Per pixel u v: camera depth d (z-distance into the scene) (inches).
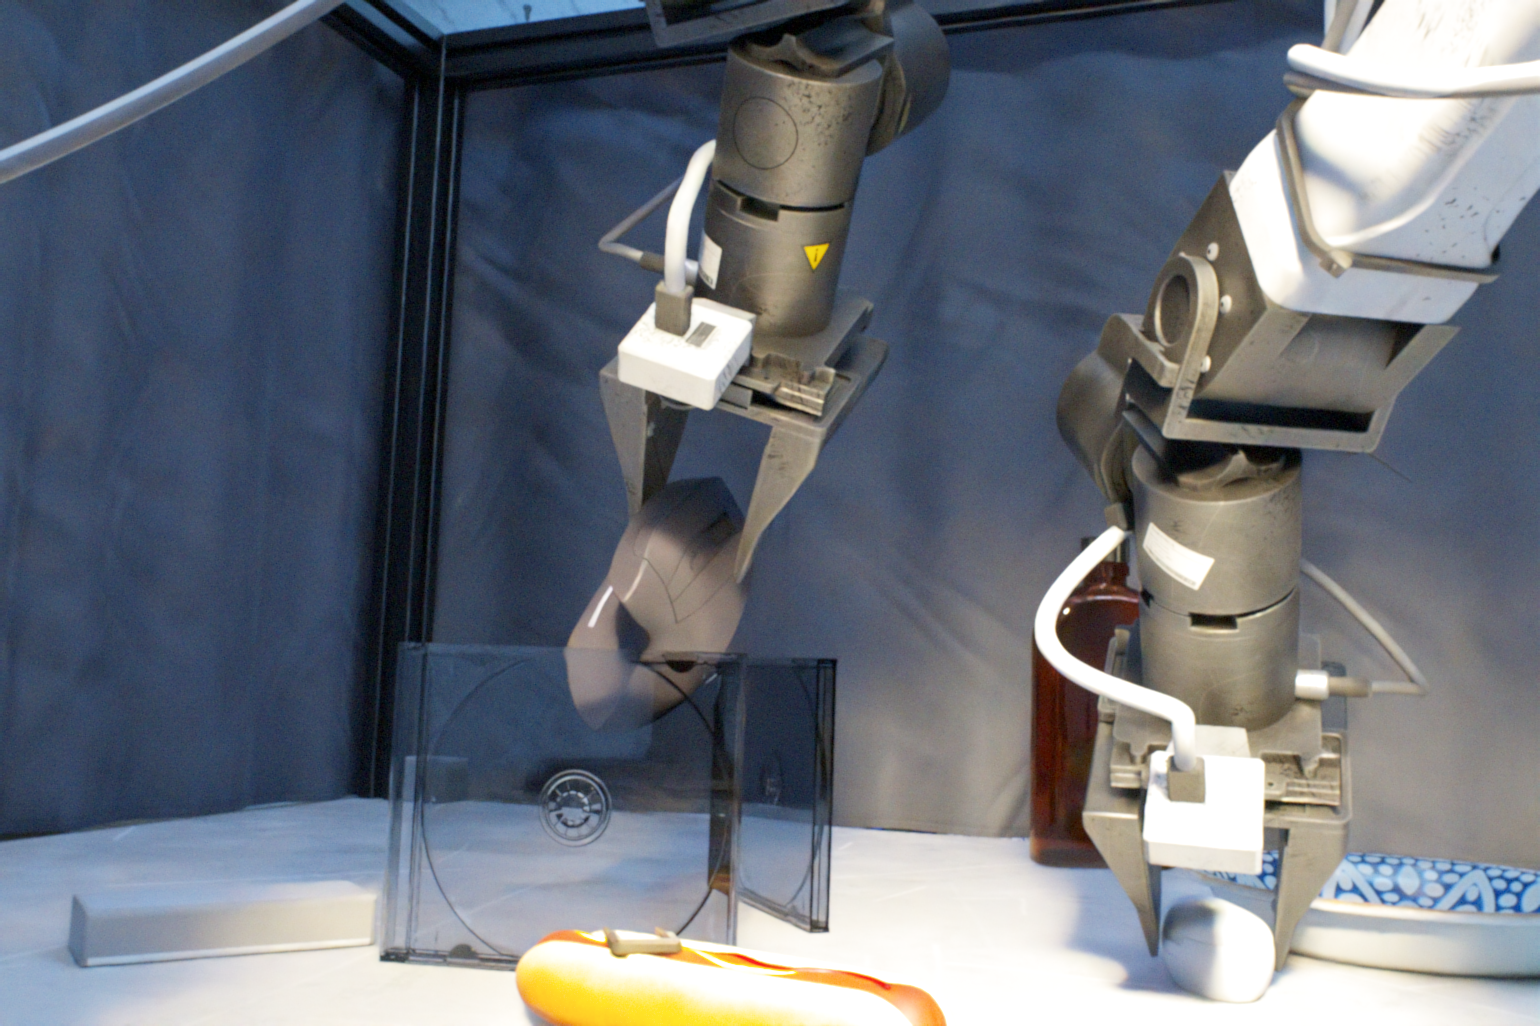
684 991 16.29
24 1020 17.48
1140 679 21.73
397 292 47.70
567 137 48.47
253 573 42.12
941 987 21.08
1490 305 38.63
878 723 42.86
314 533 44.97
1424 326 16.77
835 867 33.55
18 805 34.77
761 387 20.90
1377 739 37.63
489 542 48.46
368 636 46.46
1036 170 43.16
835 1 18.92
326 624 45.01
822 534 43.73
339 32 45.04
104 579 36.87
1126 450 20.62
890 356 44.20
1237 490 18.45
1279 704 20.27
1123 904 29.43
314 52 45.43
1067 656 18.74
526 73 48.19
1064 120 42.83
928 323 43.56
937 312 43.38
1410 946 22.91
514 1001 19.34
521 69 47.43
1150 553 19.47
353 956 21.87
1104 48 42.57
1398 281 16.03
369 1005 18.84
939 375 43.12
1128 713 21.12
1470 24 13.67
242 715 41.45
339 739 45.34
